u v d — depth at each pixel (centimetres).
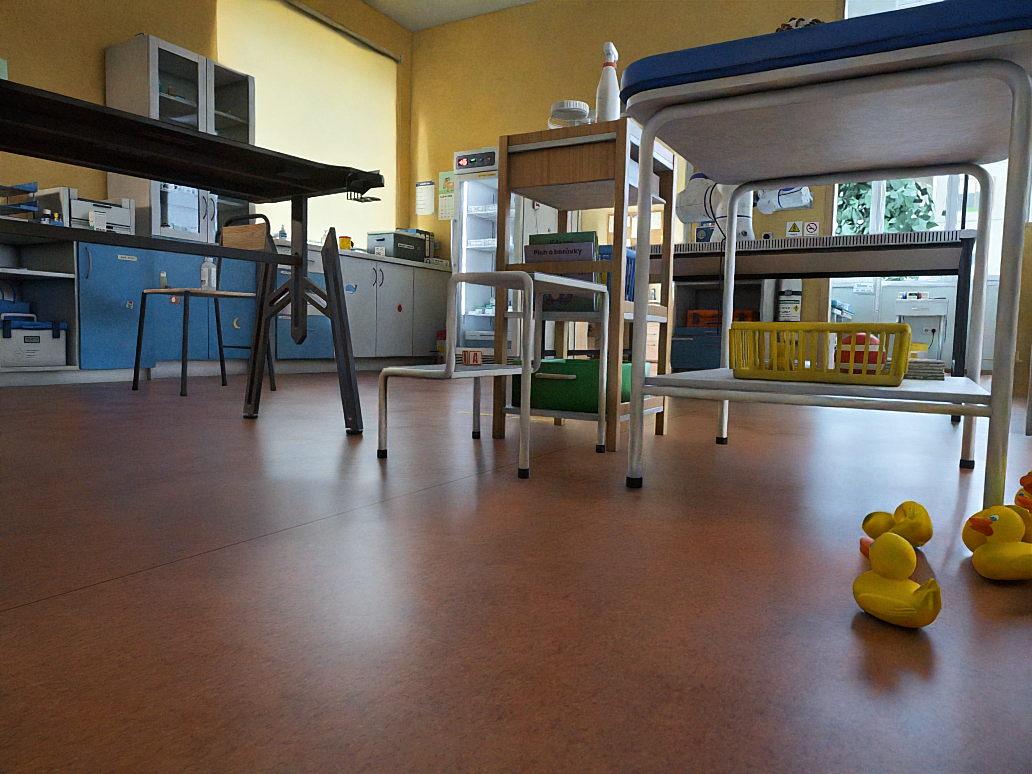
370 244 568.8
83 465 145.0
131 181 391.2
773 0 477.7
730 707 55.5
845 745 50.6
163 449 166.2
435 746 49.3
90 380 353.7
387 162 610.9
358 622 70.0
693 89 123.0
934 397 112.0
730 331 134.5
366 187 190.1
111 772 45.5
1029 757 49.7
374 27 589.6
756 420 257.5
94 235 163.7
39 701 53.9
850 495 134.1
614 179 177.3
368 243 569.8
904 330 119.9
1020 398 402.0
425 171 631.7
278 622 69.5
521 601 76.6
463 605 75.0
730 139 151.1
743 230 311.3
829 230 466.3
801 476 151.9
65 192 345.8
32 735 49.4
